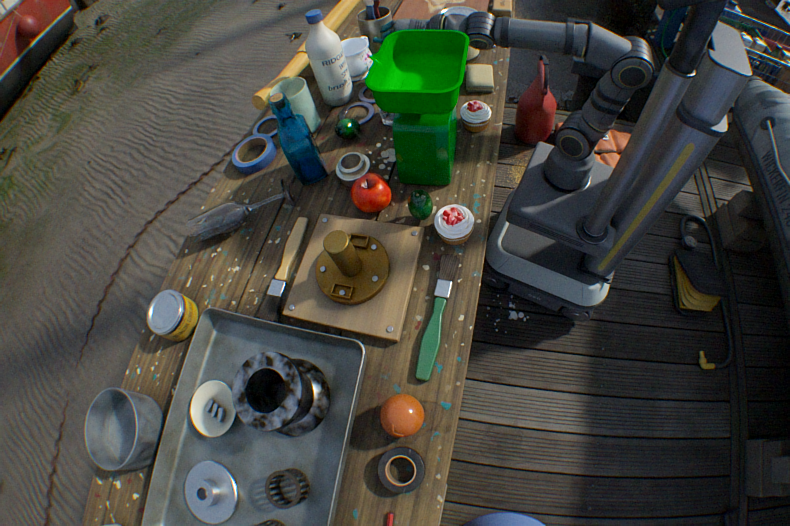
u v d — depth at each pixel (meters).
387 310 0.533
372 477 0.423
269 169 0.722
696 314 1.256
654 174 0.701
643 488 0.968
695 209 1.545
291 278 0.587
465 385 1.215
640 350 1.230
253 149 0.760
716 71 0.469
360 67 0.824
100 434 0.401
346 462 0.434
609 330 1.282
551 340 1.280
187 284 0.587
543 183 0.981
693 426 1.055
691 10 0.377
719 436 1.019
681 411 1.091
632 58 0.569
